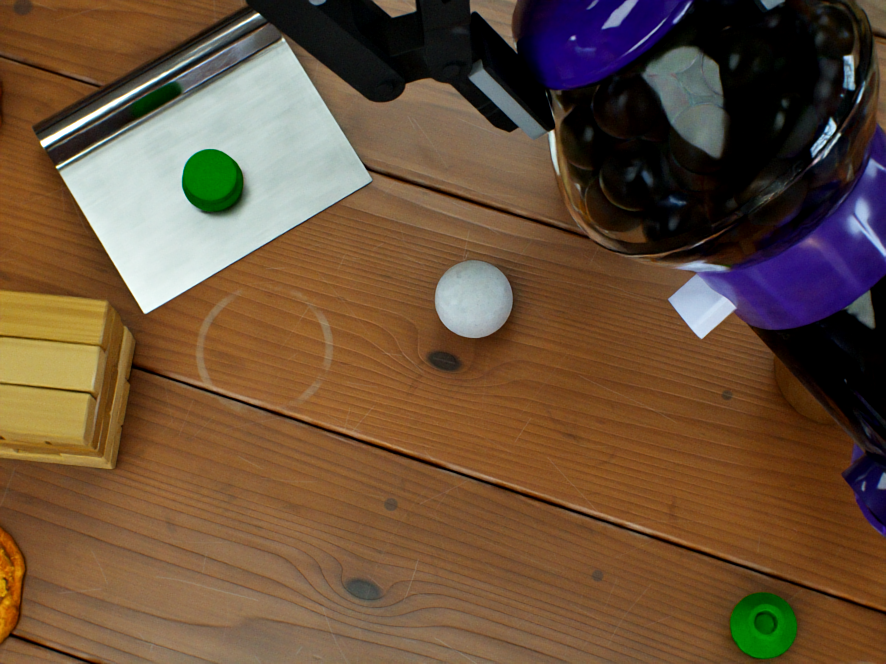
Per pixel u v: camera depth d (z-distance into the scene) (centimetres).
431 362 102.3
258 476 100.8
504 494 100.0
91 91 107.8
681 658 97.1
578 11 50.3
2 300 96.4
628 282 103.2
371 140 106.2
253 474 100.9
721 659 97.1
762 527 99.0
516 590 98.5
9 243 105.3
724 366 101.6
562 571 98.7
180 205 104.7
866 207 54.1
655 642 97.4
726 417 100.8
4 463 101.6
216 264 104.3
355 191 105.4
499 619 98.1
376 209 105.0
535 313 102.9
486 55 50.7
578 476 100.2
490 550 99.2
